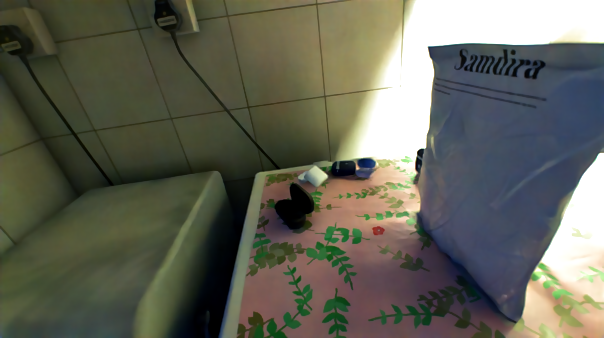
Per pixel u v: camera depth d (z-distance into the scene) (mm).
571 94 164
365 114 677
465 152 259
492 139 227
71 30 526
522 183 203
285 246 390
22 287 365
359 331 264
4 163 533
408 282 309
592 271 290
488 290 268
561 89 168
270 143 690
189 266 442
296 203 461
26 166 578
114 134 638
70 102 592
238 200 765
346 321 275
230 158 699
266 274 347
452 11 579
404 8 568
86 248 431
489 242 255
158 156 677
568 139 171
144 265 377
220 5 533
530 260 227
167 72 583
